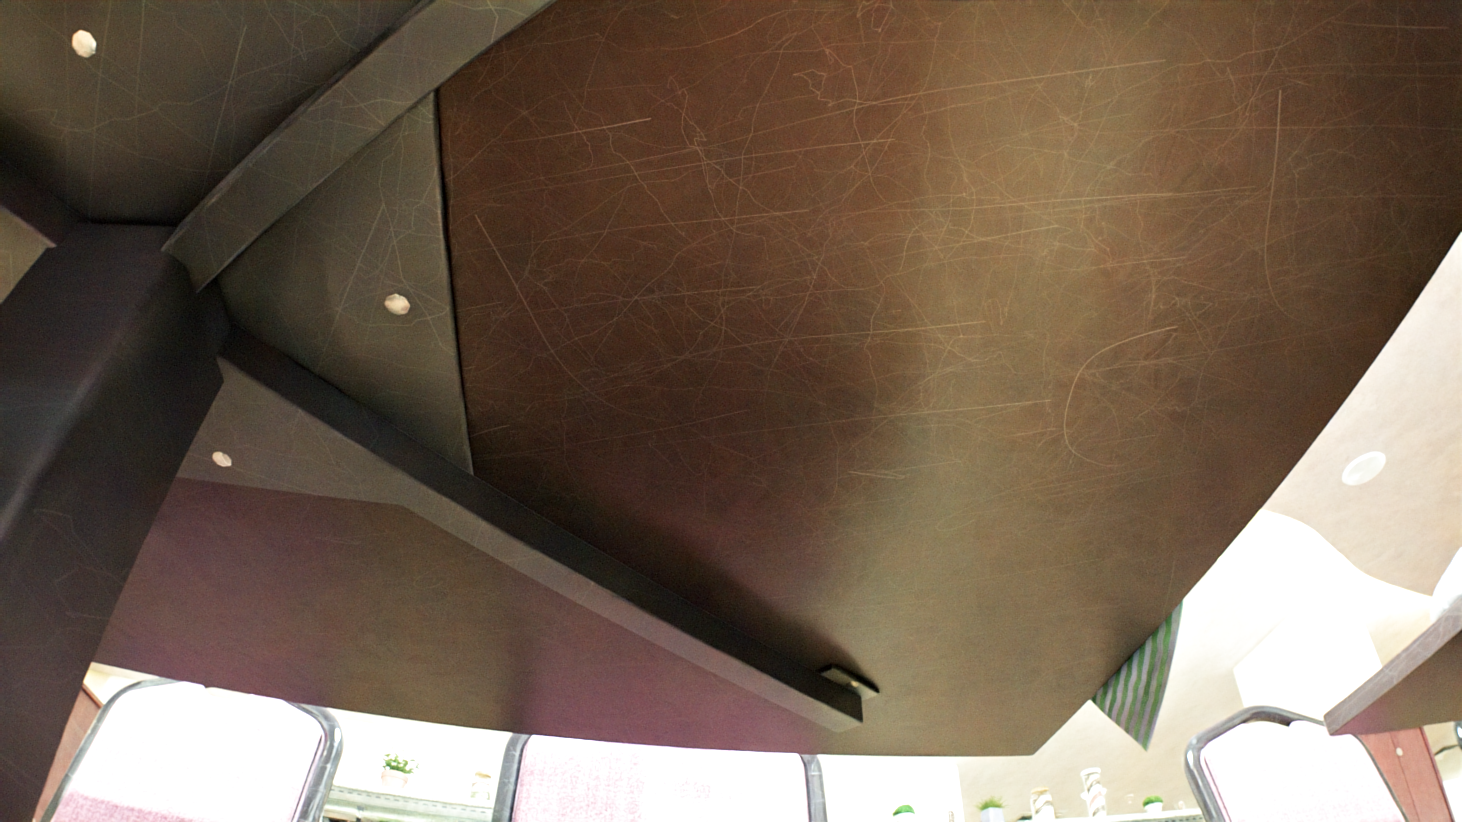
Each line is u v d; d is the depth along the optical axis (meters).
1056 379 0.411
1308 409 0.424
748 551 0.513
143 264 0.315
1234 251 0.353
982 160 0.328
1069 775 6.290
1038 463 0.456
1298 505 3.498
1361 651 4.255
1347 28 0.273
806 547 0.510
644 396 0.423
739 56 0.300
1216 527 0.500
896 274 0.369
